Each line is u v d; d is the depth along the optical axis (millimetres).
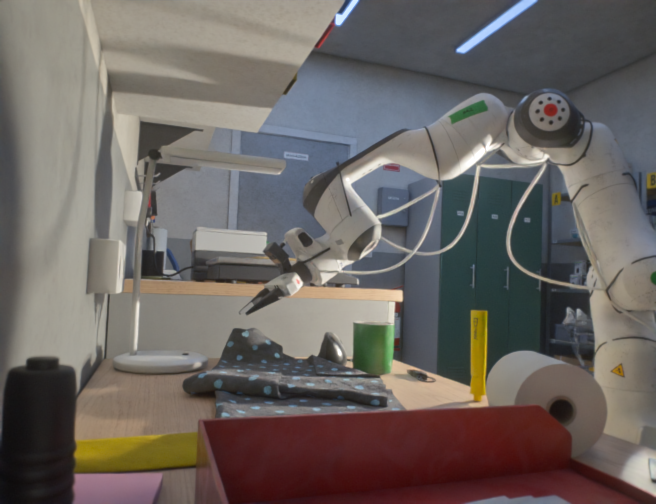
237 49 715
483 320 750
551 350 4500
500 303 3740
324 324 1201
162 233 2506
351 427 389
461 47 3652
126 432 526
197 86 858
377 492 390
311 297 1192
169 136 1862
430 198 3772
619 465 482
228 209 3662
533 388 501
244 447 362
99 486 361
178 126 1863
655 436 823
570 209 4373
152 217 2343
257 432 366
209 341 1113
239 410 598
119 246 751
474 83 4384
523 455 441
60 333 550
